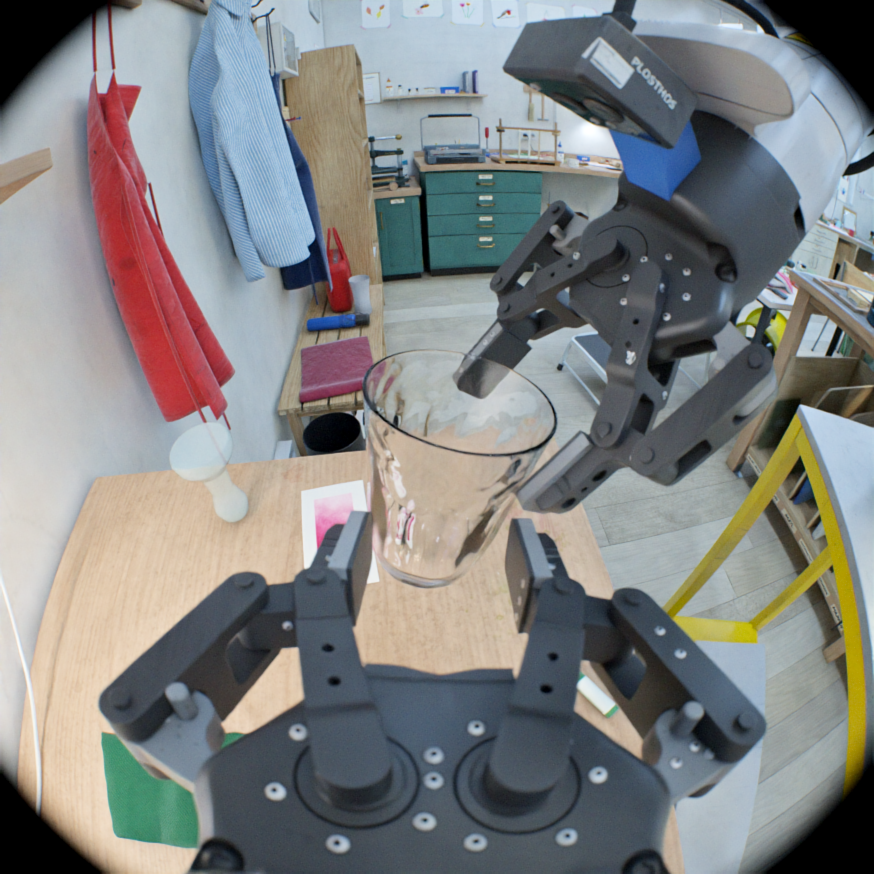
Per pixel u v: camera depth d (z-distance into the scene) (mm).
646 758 64
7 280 253
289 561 339
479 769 54
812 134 74
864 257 3076
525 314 185
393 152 2435
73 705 212
